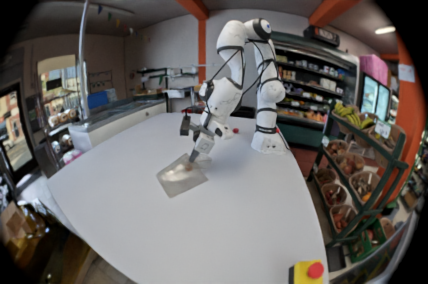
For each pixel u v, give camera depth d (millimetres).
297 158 1996
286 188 472
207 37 2668
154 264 238
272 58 507
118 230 307
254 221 359
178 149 766
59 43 1208
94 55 2433
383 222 374
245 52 2607
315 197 1223
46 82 1336
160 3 1713
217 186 505
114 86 3571
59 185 411
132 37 3100
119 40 3019
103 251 232
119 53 3265
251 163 638
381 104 1266
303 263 175
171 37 2877
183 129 429
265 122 677
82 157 667
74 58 852
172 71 3208
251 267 233
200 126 482
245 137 918
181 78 3391
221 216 384
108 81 3279
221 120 440
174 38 2876
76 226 269
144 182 514
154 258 253
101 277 491
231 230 338
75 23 1109
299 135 2119
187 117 513
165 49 3095
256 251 272
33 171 1332
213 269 237
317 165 1350
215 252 280
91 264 551
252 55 2591
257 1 1592
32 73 852
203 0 1774
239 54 447
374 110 1332
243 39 423
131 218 355
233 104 415
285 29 1978
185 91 3119
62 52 1433
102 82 2978
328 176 1153
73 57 832
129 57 3485
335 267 456
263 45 492
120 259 228
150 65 3445
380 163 380
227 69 2942
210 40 2690
